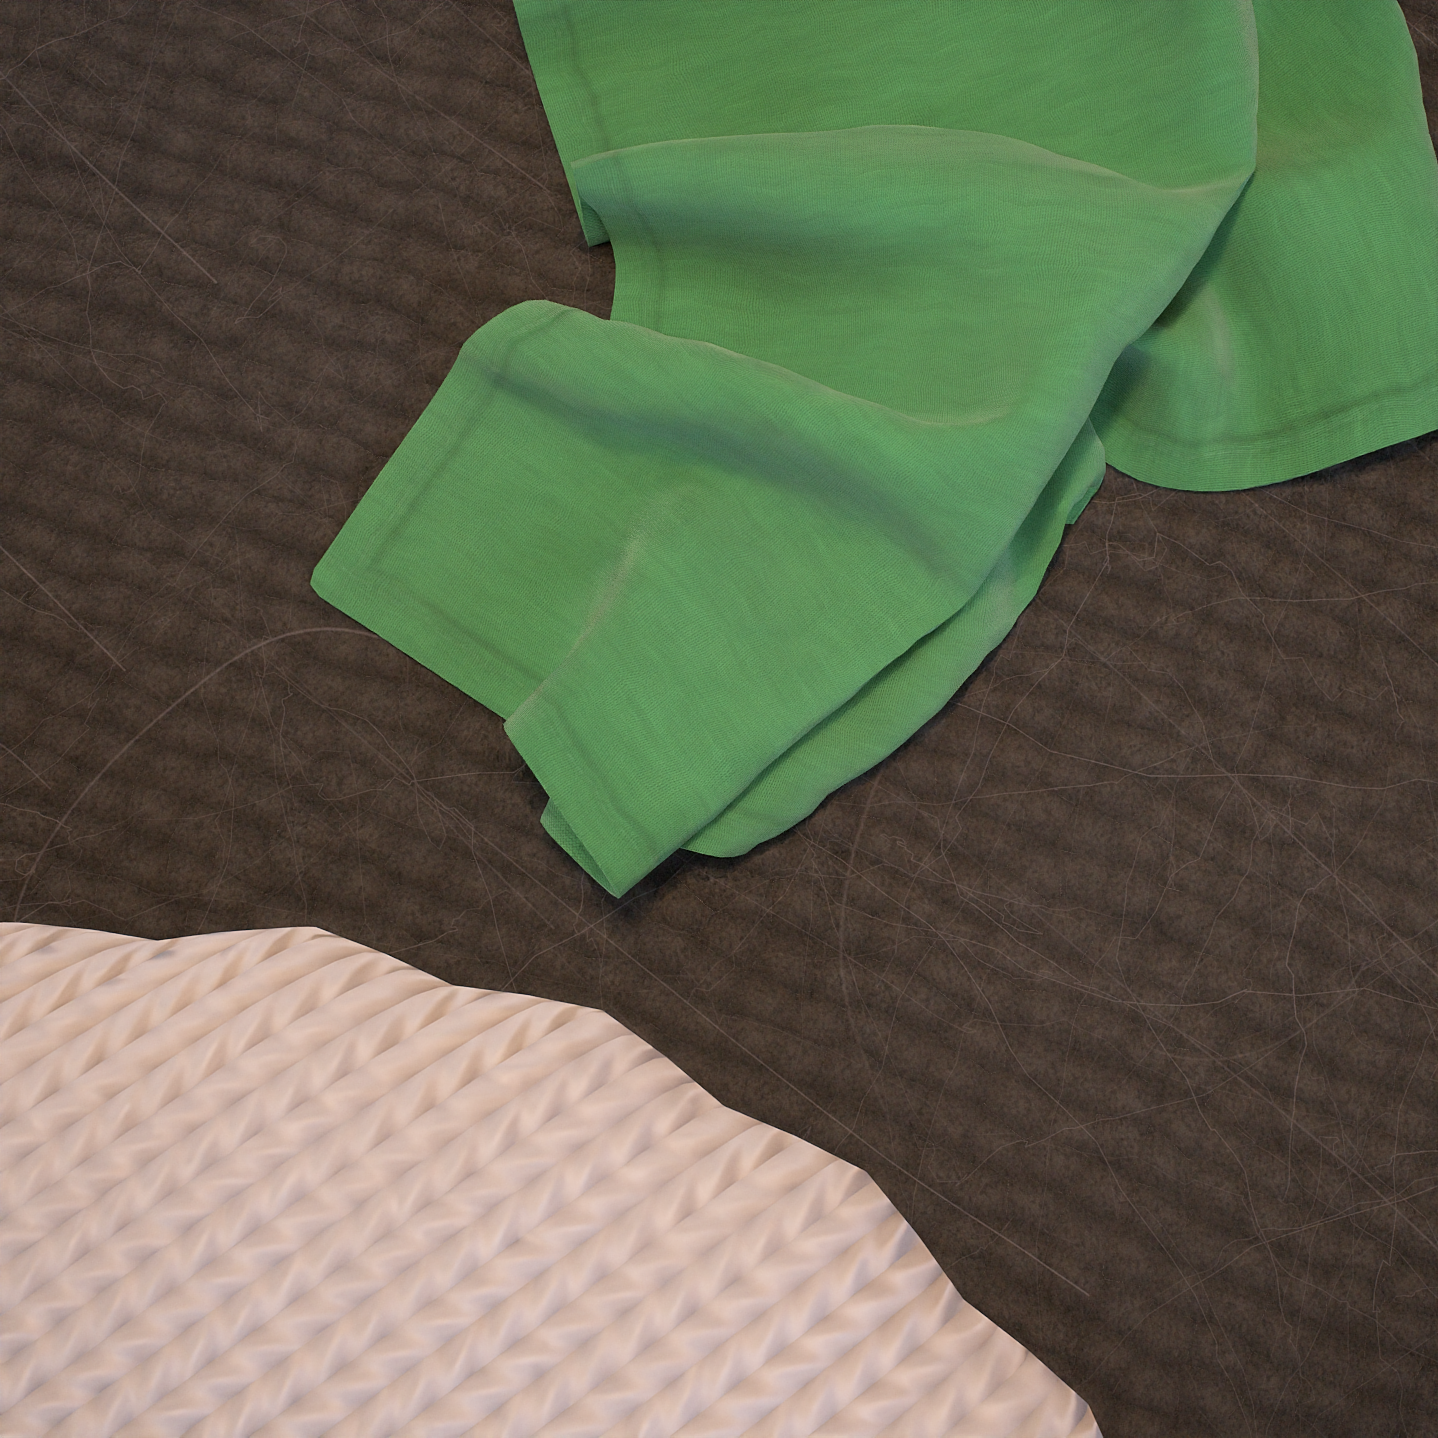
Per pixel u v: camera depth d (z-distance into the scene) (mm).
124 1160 410
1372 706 511
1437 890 504
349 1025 424
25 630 518
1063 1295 491
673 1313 404
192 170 534
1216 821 508
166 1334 400
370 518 519
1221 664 514
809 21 536
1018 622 516
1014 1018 501
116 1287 402
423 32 538
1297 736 511
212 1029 421
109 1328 401
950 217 495
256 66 538
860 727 502
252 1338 399
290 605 518
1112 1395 488
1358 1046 499
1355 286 514
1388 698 511
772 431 493
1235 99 511
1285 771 509
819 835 507
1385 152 518
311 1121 413
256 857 510
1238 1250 493
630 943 505
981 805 509
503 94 535
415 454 521
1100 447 513
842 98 533
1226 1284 492
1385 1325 490
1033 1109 498
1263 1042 500
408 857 509
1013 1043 500
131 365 527
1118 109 520
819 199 500
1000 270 493
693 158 504
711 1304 405
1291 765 510
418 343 527
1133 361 514
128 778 513
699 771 490
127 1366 399
